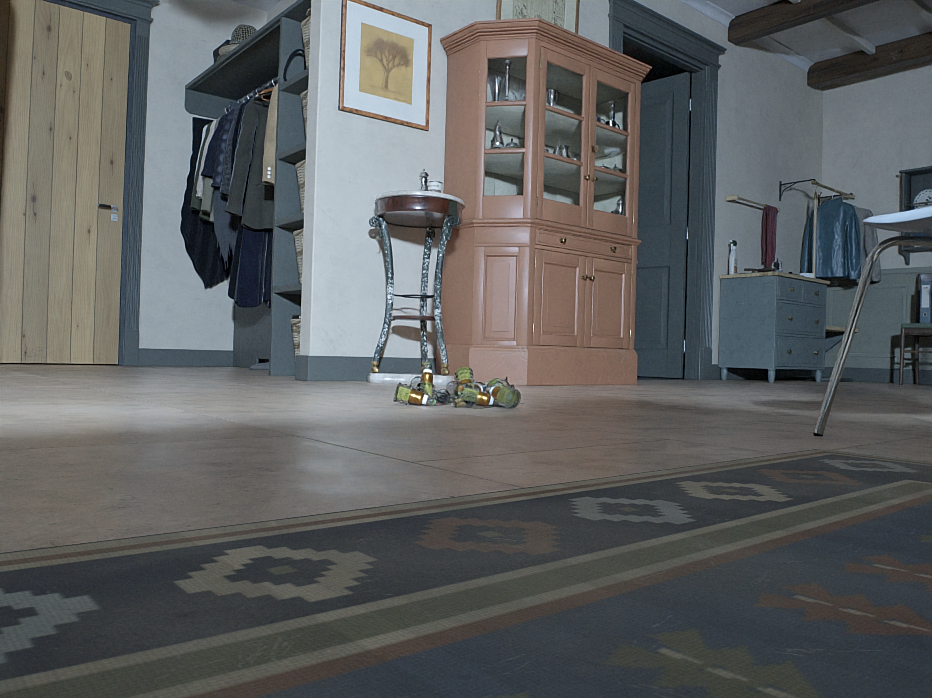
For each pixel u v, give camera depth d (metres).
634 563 0.545
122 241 5.010
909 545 0.615
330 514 0.678
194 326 5.332
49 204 4.719
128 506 0.707
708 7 5.511
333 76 3.565
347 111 3.601
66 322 4.798
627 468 1.047
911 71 6.176
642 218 5.853
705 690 0.337
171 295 5.224
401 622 0.413
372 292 3.730
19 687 0.317
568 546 0.589
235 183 4.531
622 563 0.544
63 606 0.418
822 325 5.802
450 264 3.910
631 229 4.216
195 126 5.242
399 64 3.782
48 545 0.561
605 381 4.069
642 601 0.460
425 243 3.774
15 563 0.494
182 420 1.525
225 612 0.419
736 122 5.829
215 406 1.899
